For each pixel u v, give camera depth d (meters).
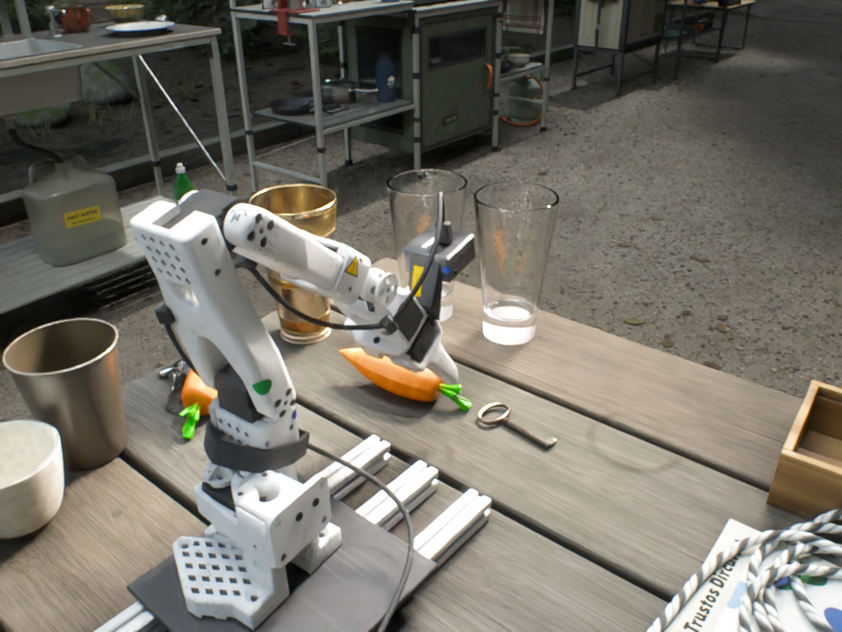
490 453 0.626
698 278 2.598
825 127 4.436
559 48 6.436
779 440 0.635
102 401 0.588
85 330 0.628
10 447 0.566
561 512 0.563
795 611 0.477
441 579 0.507
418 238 0.577
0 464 0.565
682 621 0.472
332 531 0.491
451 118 3.624
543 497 0.578
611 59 5.794
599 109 4.865
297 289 0.750
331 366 0.750
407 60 3.334
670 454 0.622
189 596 0.445
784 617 0.473
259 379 0.424
